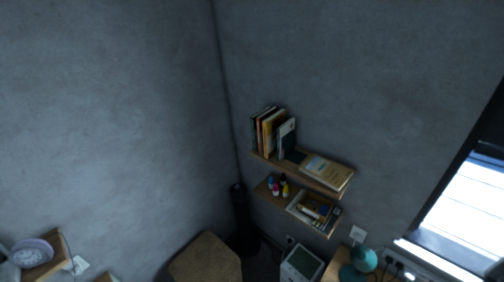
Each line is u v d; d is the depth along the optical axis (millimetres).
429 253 943
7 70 626
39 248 715
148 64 958
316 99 948
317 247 1560
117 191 1055
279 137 994
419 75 642
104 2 755
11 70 633
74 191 901
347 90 829
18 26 611
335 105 898
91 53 782
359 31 698
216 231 1890
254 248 2046
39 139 749
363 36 697
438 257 924
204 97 1272
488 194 2326
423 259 933
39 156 766
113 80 872
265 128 990
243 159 1677
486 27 490
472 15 497
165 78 1044
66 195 881
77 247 990
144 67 950
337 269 1195
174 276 1390
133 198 1139
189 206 1505
